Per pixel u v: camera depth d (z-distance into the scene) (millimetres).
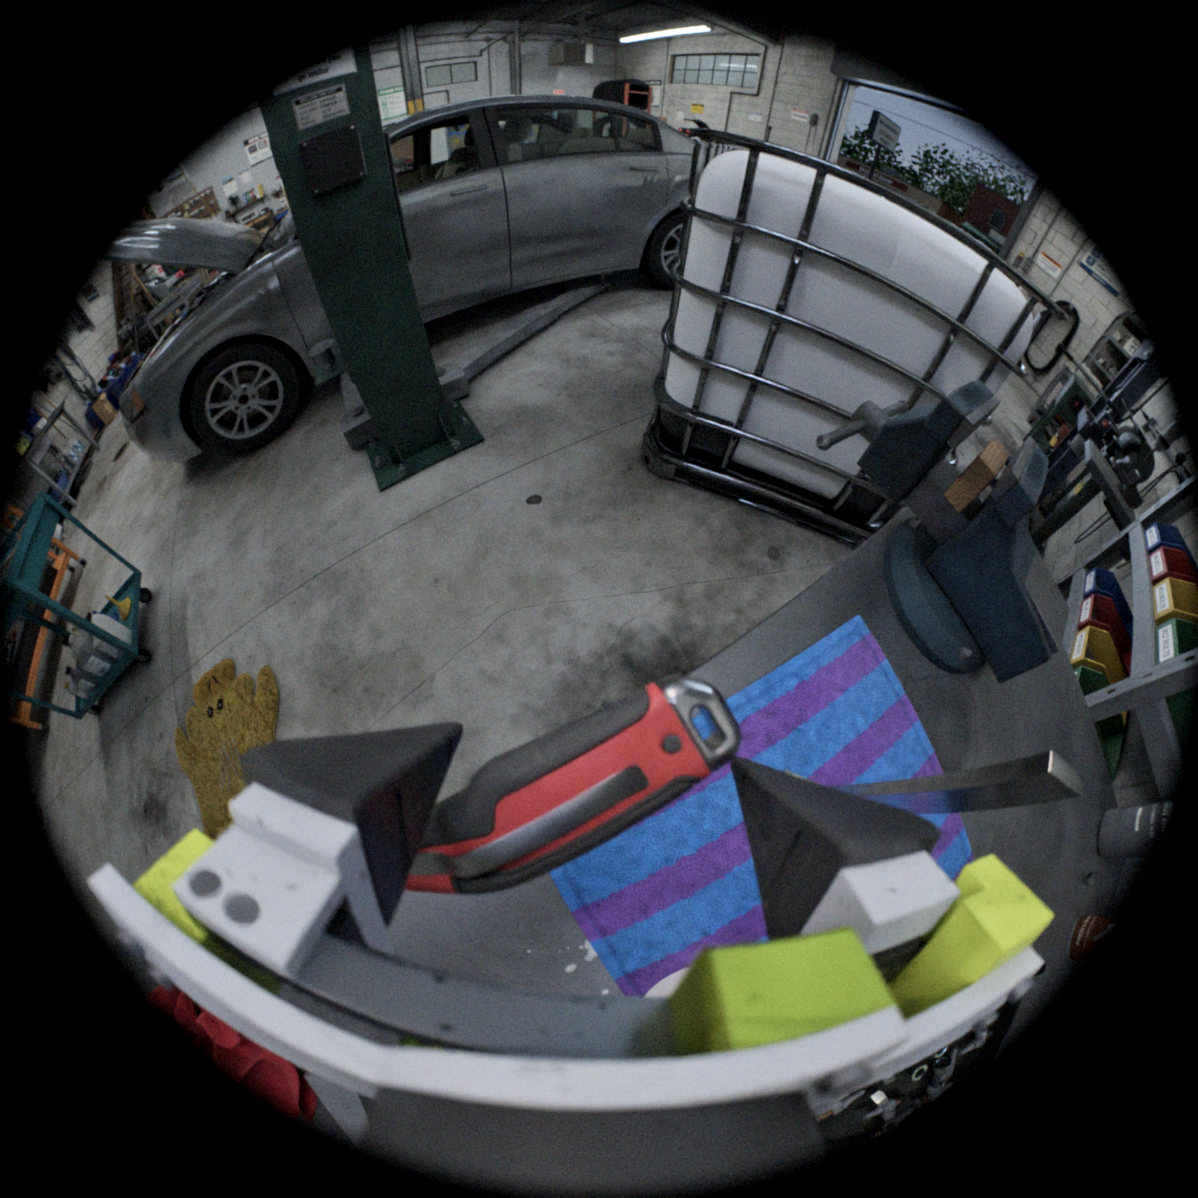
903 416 263
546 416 1606
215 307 829
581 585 1288
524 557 1322
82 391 1566
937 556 278
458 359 1621
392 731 87
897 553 315
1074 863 174
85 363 1557
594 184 1322
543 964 195
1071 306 1487
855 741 259
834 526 1438
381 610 1227
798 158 401
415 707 1106
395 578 1276
